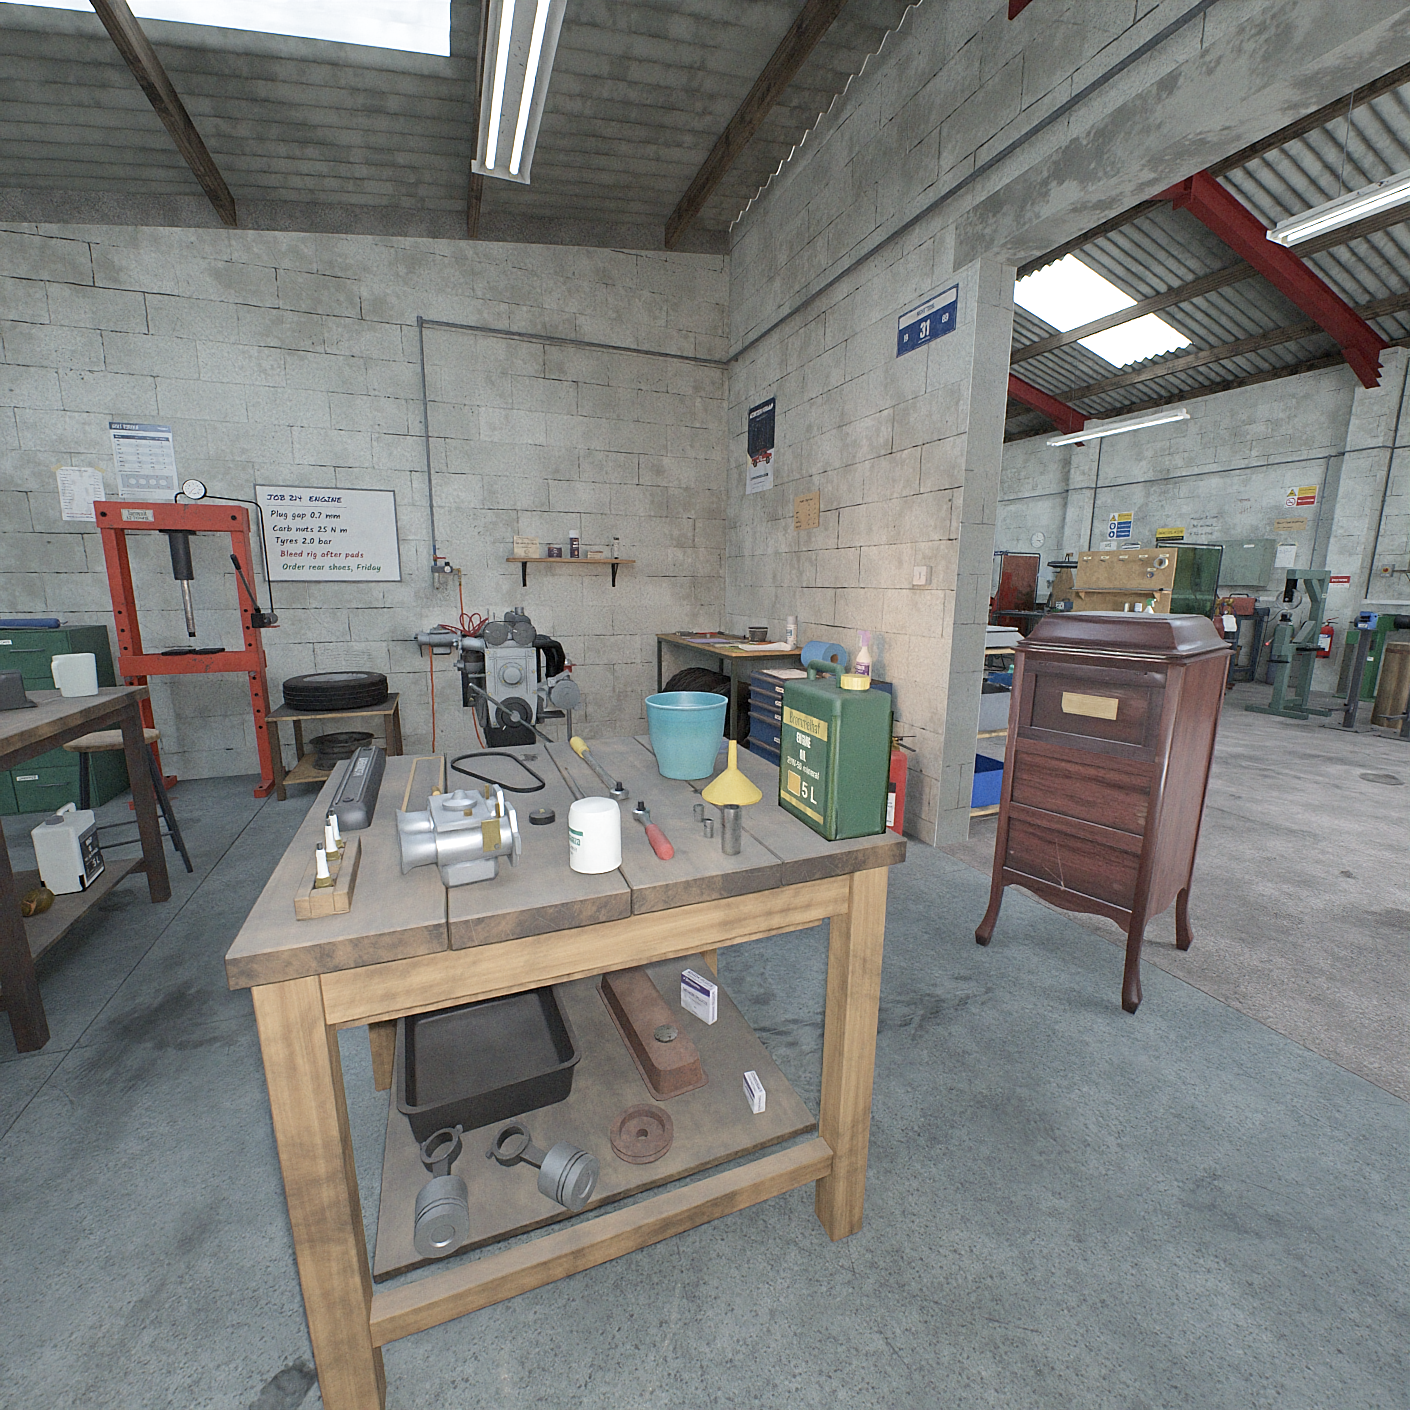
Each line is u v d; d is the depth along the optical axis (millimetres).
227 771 4103
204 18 2445
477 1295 956
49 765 3393
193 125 2977
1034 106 2305
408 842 830
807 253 3763
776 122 3511
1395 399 7110
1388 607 7365
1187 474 9331
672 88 3163
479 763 1480
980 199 2568
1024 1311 1094
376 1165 1370
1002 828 2155
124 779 3798
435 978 844
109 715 2169
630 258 4460
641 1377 1000
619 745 1653
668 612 5044
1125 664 1811
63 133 2952
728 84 3209
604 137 3482
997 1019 1857
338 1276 851
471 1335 1054
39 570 3568
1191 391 9190
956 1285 1138
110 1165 1349
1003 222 2469
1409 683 5636
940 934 2314
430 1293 939
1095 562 7250
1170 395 9464
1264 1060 1685
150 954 2132
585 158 3686
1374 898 2571
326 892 798
